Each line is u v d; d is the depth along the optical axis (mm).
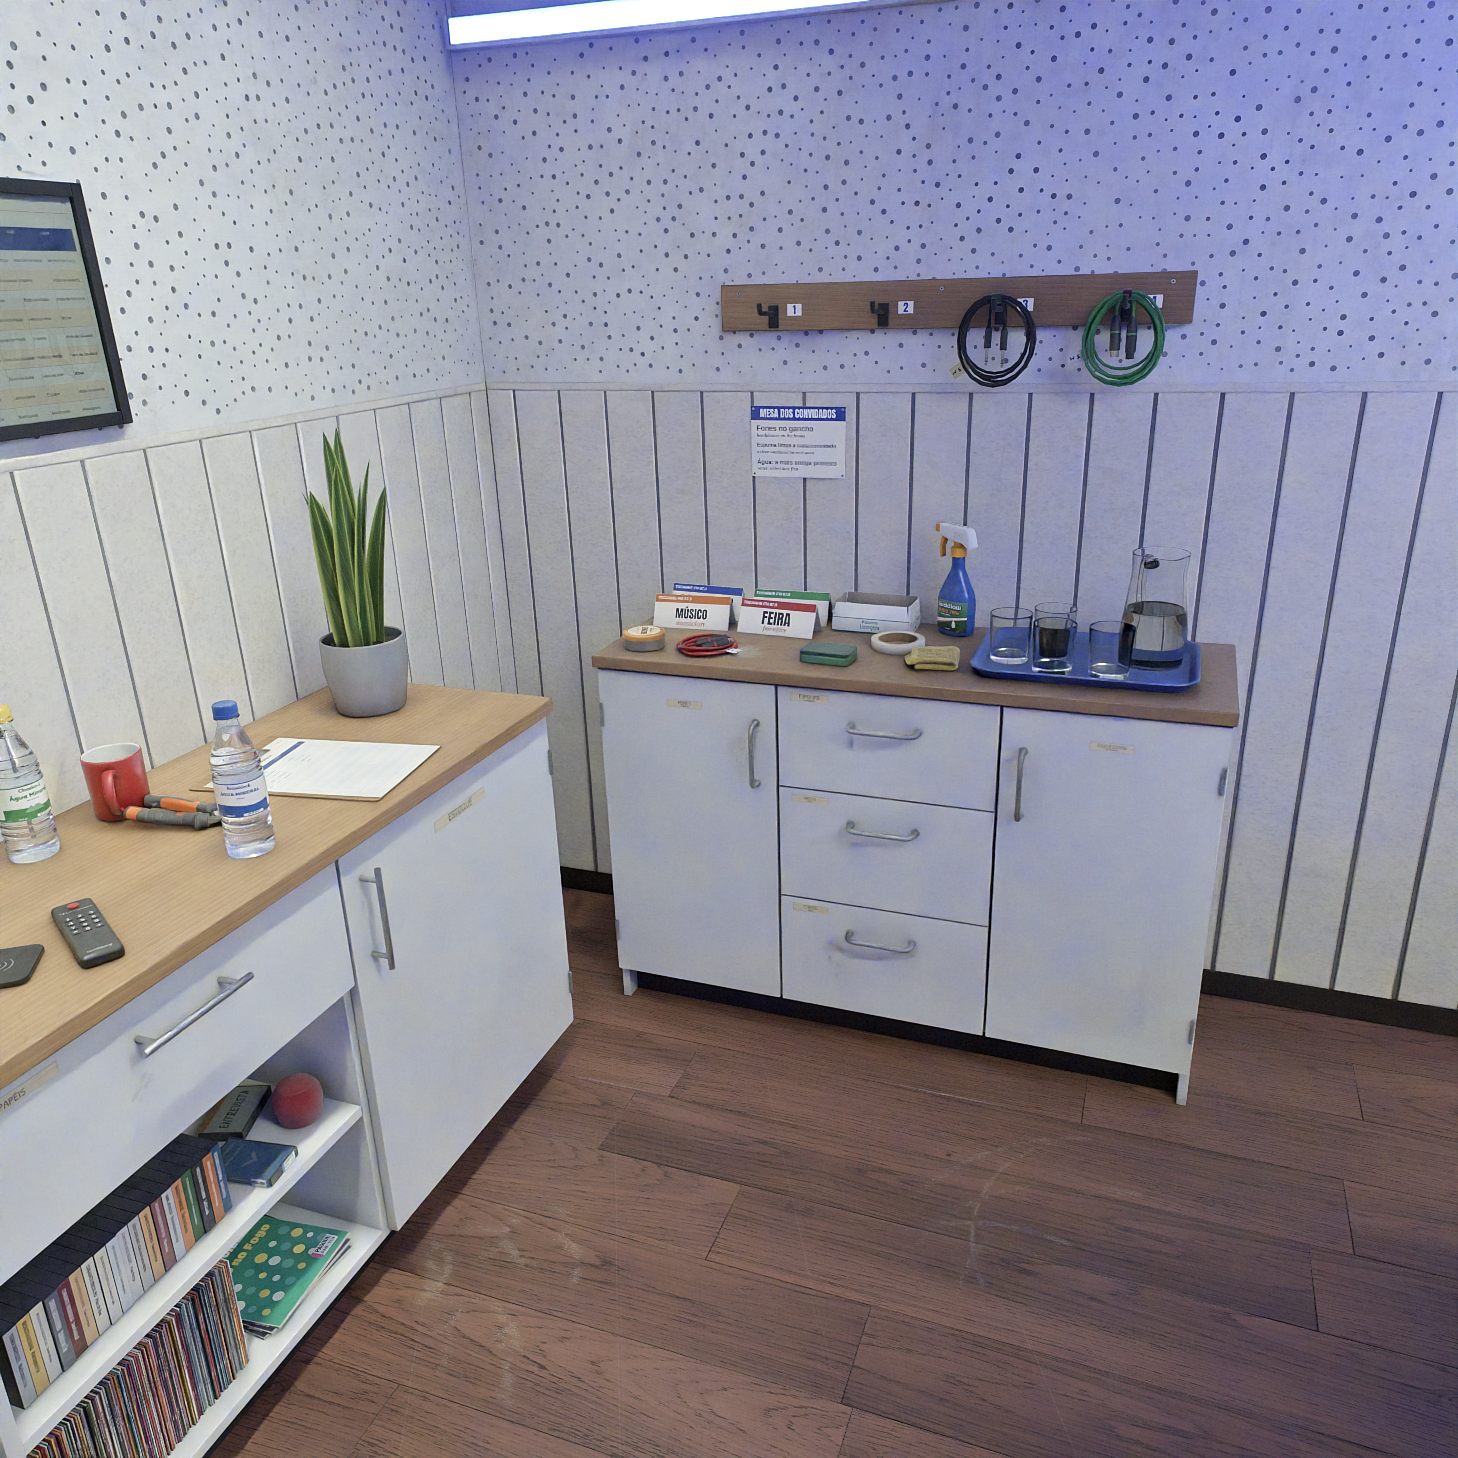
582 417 2673
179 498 1935
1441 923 2403
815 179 2327
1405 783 2334
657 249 2484
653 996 2683
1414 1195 2071
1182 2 2028
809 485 2543
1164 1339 1806
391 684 2120
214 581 2022
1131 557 2363
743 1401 1724
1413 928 2426
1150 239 2163
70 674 1779
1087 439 2320
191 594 1978
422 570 2571
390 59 2322
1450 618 2206
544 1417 1711
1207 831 2069
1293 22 1986
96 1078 1333
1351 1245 1969
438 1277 1952
